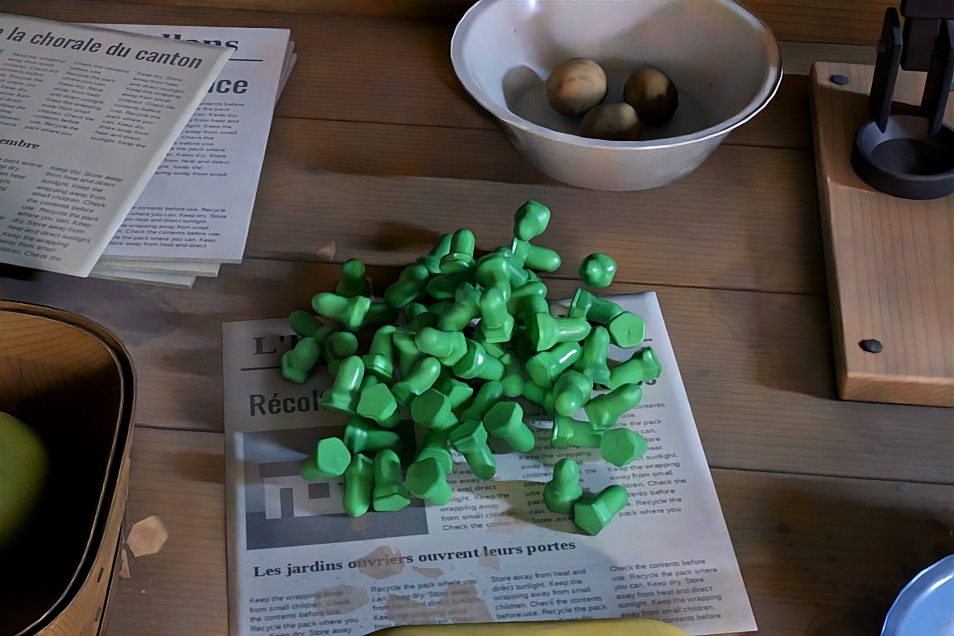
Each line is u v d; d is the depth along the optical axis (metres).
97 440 0.734
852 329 0.813
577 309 0.832
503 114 0.884
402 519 0.744
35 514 0.681
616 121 0.919
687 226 0.899
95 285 0.857
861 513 0.751
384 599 0.712
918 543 0.739
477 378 0.810
